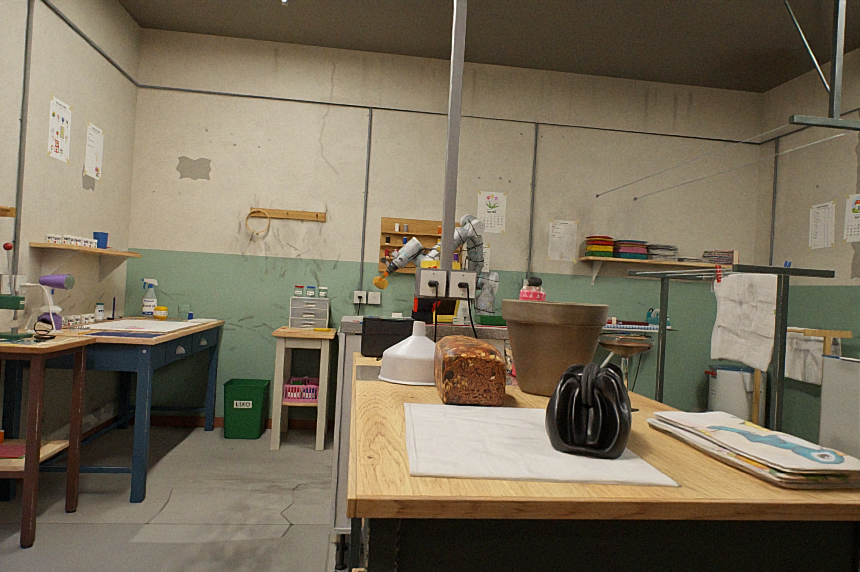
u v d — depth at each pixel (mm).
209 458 3323
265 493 2824
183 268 4003
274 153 4079
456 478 710
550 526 687
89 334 2637
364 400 1164
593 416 868
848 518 700
